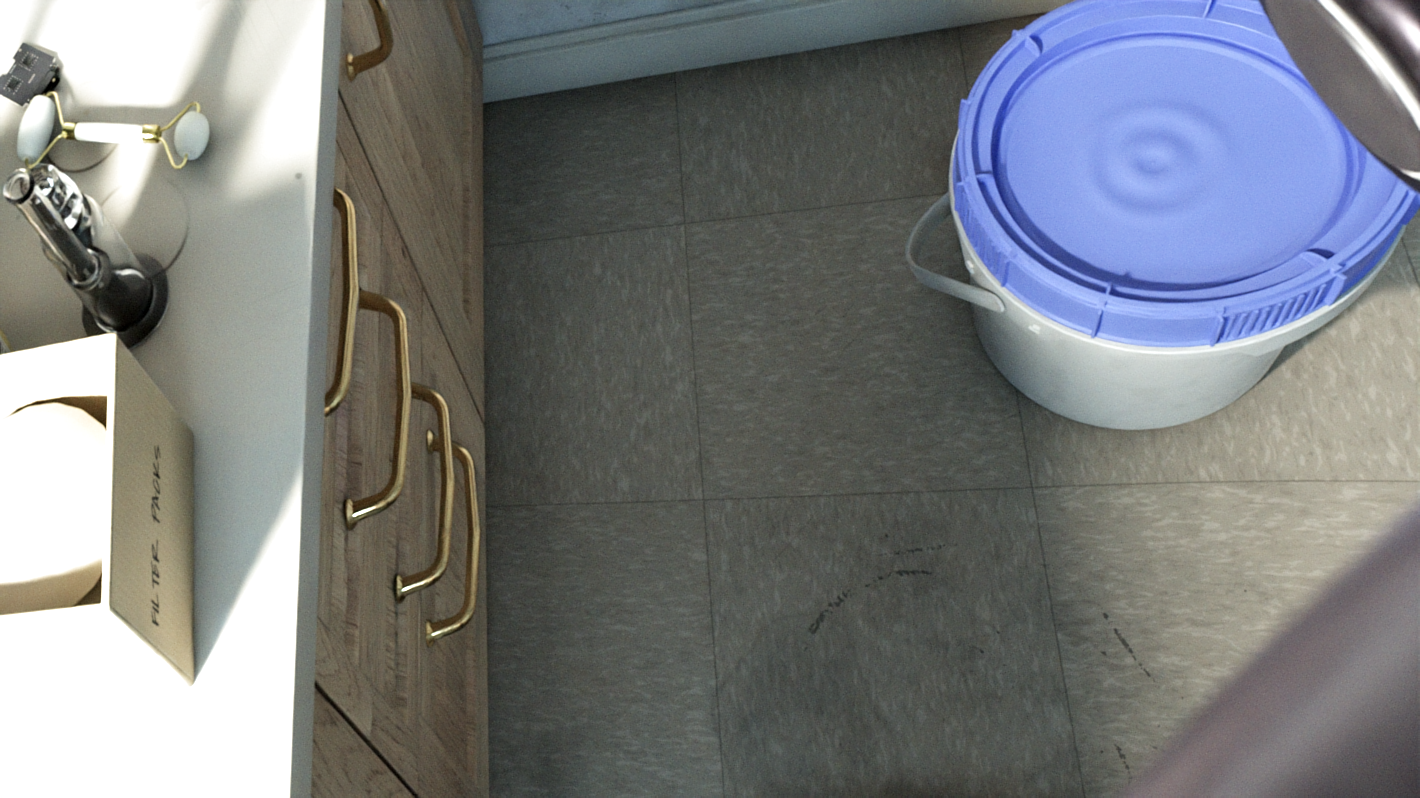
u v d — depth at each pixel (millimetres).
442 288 1477
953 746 1403
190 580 815
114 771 797
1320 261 1206
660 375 1676
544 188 1837
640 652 1564
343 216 1009
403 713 1191
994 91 1382
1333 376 1397
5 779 825
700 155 1764
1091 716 1366
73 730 818
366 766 1068
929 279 1457
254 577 807
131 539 743
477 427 1585
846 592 1499
